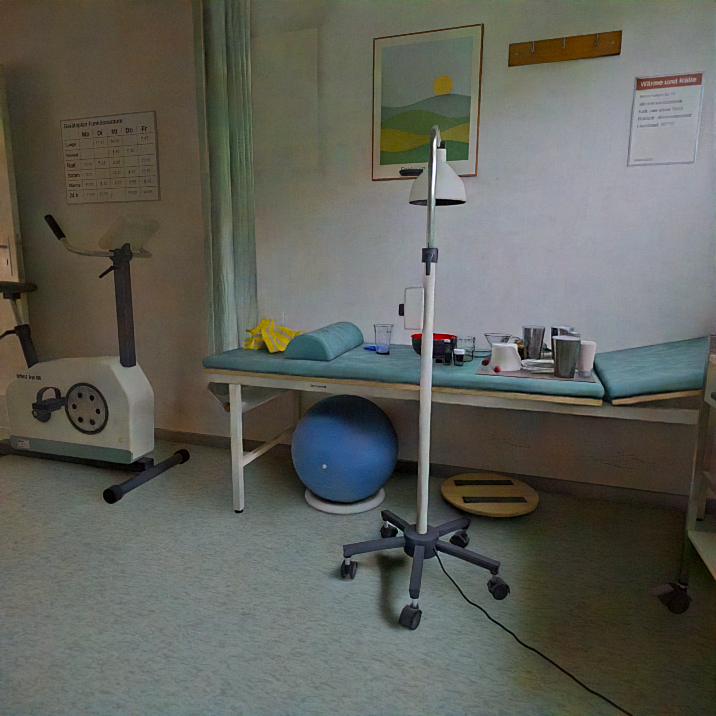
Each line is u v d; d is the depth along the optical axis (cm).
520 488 210.9
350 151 231.9
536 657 130.0
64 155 280.8
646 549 180.8
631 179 198.9
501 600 152.3
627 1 190.4
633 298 205.1
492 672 125.1
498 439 231.0
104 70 265.9
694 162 191.1
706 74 186.3
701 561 173.6
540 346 190.5
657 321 203.7
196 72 211.5
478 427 233.1
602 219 204.2
